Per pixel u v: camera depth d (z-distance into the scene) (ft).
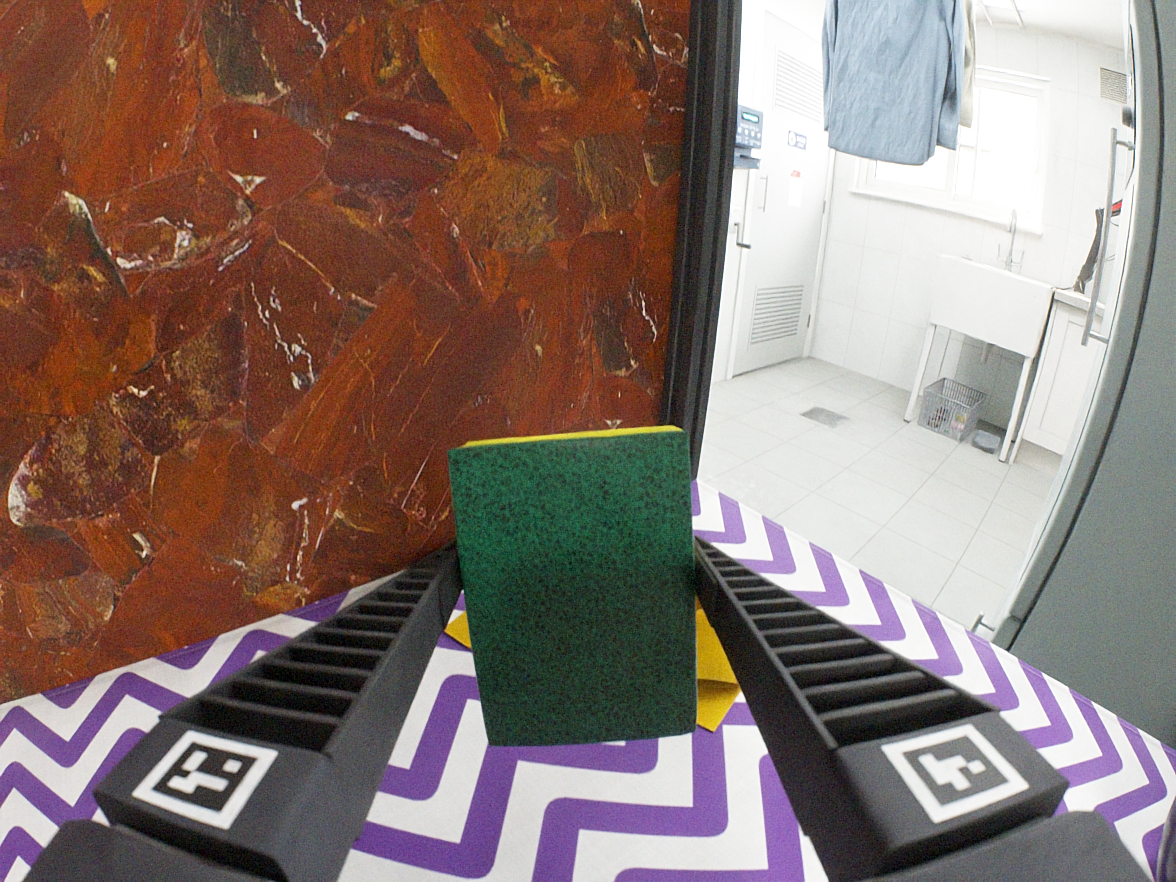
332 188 0.830
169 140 0.613
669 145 1.252
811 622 0.402
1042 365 6.609
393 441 1.103
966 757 0.207
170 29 0.522
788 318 10.659
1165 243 1.417
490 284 1.110
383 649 0.369
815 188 9.765
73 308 0.606
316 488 1.025
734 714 0.916
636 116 1.158
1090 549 2.044
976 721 0.233
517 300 1.166
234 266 0.774
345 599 1.128
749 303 9.577
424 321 1.049
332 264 0.887
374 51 0.761
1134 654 1.844
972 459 7.493
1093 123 5.640
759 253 9.253
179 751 0.204
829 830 0.218
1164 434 1.636
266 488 0.954
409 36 0.784
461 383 1.157
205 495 0.874
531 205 1.094
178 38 0.539
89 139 0.518
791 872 0.629
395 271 0.970
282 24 0.639
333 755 0.233
